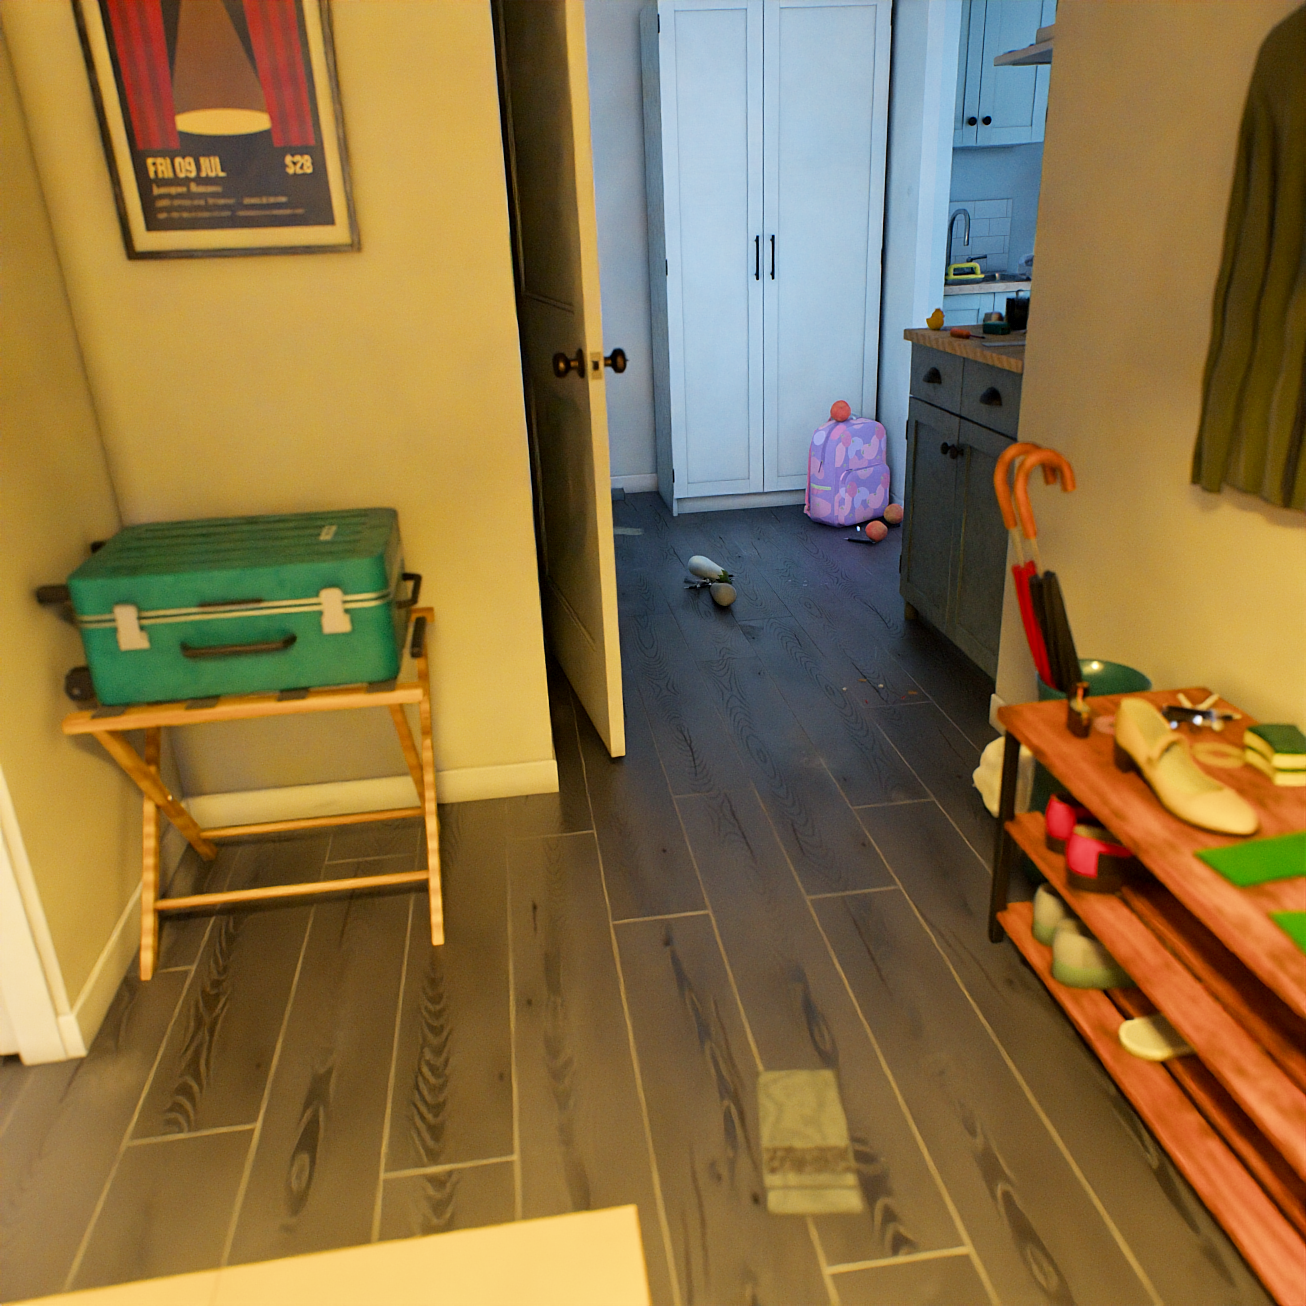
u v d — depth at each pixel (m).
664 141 4.325
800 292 4.612
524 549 2.394
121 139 2.010
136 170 2.030
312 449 2.258
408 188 2.107
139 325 2.131
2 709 1.680
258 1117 1.705
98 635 1.811
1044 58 2.900
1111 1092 1.682
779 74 4.302
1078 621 2.374
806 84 4.328
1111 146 2.104
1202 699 1.866
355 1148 1.639
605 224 4.890
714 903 2.169
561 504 2.982
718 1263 1.438
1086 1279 1.401
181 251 2.079
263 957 2.072
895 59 4.333
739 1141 1.620
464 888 2.253
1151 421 2.047
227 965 2.054
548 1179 1.571
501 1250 1.462
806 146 4.409
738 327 4.629
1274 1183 1.440
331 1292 1.418
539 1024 1.868
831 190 4.482
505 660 2.482
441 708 2.504
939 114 4.116
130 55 1.966
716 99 4.304
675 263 4.494
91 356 2.140
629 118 4.750
